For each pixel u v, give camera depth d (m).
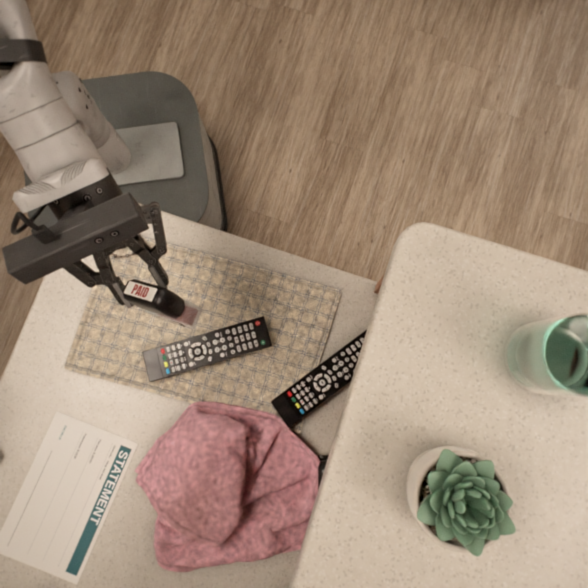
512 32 1.725
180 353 0.803
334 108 1.684
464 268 0.535
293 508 0.773
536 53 1.714
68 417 0.813
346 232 1.623
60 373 0.824
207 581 0.780
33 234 0.443
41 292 0.843
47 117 0.504
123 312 0.835
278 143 1.666
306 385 0.797
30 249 0.458
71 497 0.796
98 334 0.829
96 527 0.789
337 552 0.494
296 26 1.726
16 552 0.784
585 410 0.514
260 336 0.809
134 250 0.594
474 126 1.676
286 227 1.625
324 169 1.654
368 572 0.491
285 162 1.657
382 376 0.518
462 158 1.660
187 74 1.700
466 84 1.697
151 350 0.804
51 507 0.794
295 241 1.618
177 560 0.774
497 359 0.521
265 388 0.817
